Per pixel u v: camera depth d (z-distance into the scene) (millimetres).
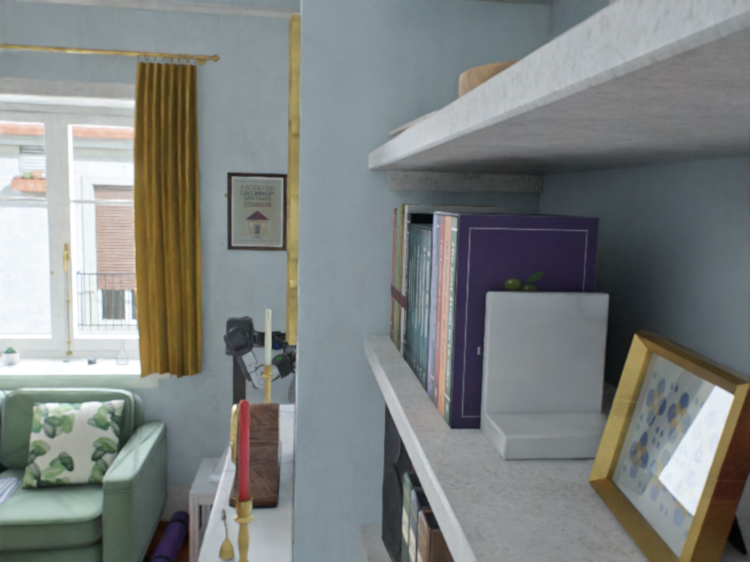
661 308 787
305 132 1128
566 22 1080
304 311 1164
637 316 842
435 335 780
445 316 727
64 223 4062
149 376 3863
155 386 3890
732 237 663
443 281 740
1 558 3057
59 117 3988
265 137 3802
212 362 3922
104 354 4185
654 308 803
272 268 3894
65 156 4017
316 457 1198
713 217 693
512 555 457
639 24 238
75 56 3647
